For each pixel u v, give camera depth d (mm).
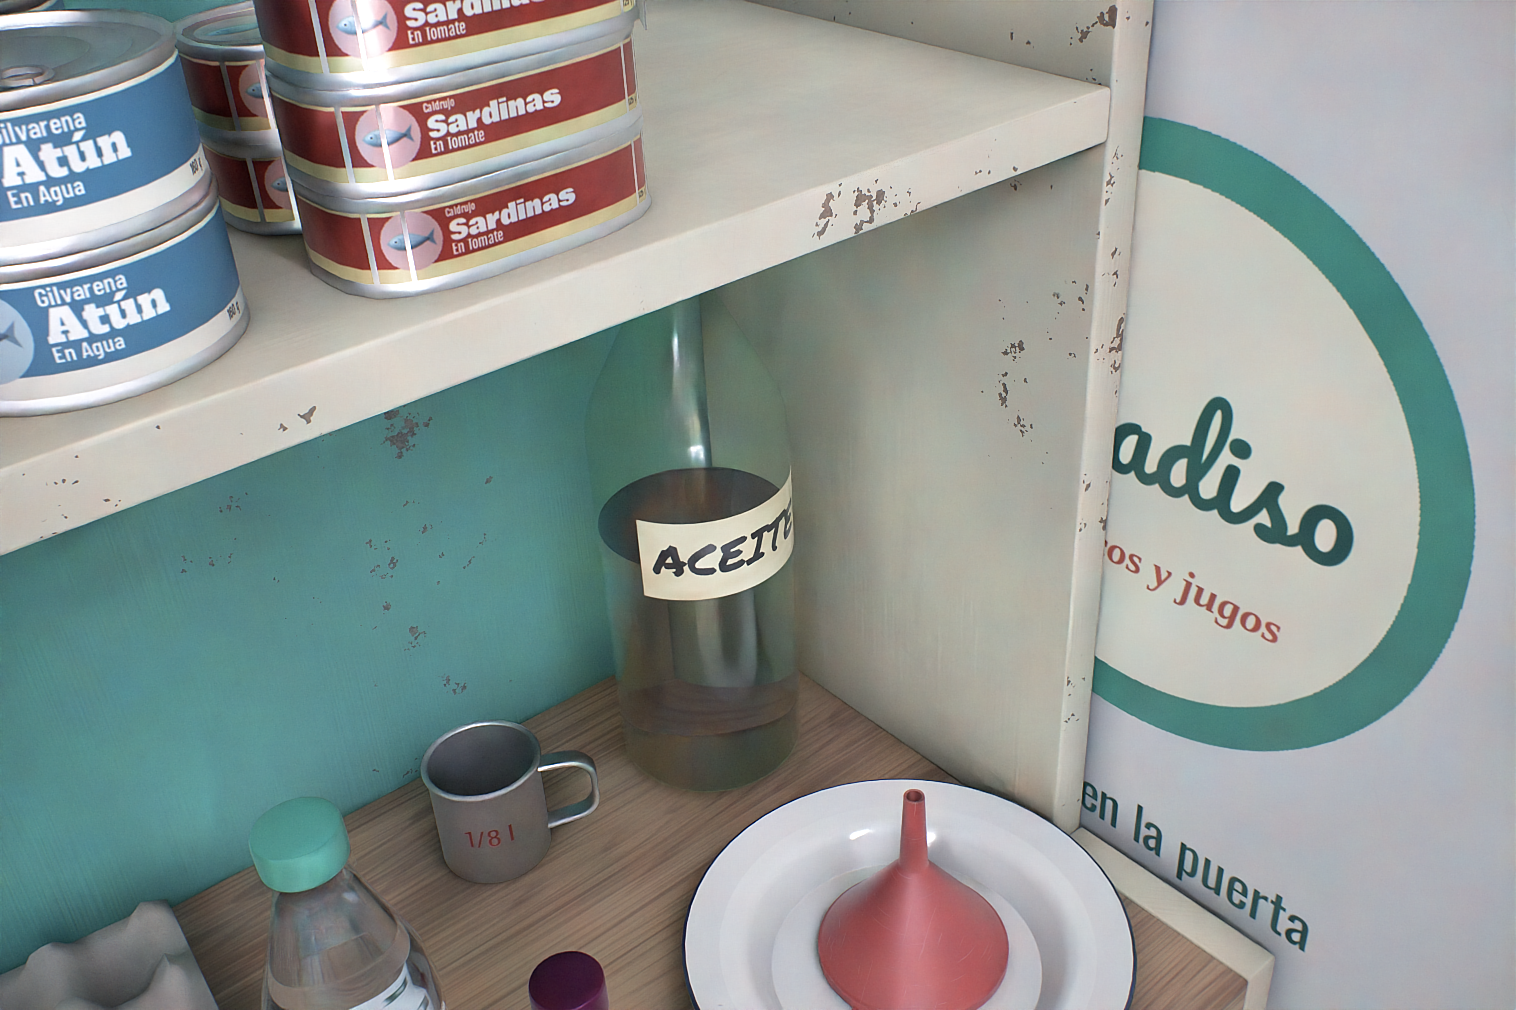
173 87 369
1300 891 692
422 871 779
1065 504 669
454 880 773
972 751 799
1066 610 696
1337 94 528
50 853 713
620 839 792
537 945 732
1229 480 632
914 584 783
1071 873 728
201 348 388
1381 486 574
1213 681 684
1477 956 625
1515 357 513
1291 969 717
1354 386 567
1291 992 723
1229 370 610
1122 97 568
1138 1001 686
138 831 740
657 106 569
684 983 708
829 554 835
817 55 620
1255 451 615
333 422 400
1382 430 565
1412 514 568
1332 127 534
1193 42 566
